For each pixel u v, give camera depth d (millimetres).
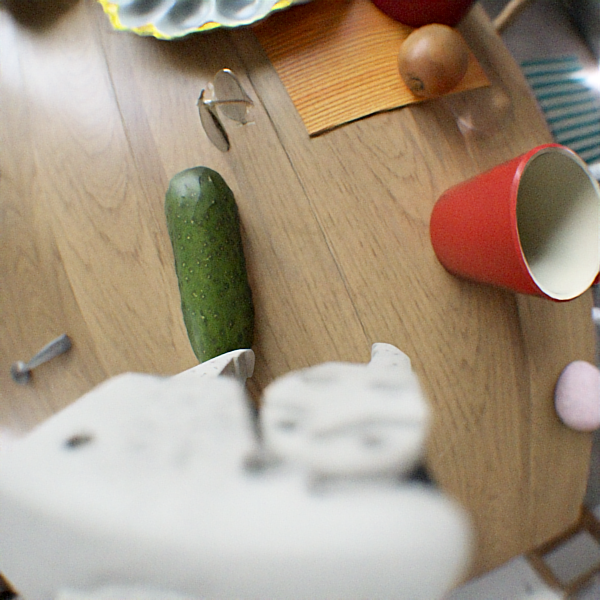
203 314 153
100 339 206
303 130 182
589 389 161
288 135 182
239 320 166
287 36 167
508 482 227
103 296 200
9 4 149
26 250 195
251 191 189
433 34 123
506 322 200
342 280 197
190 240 146
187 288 153
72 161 184
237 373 96
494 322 200
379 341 203
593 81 770
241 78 175
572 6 687
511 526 241
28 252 195
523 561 1163
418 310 199
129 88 175
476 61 165
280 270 196
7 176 184
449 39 121
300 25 165
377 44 167
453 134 179
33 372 214
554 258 131
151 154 184
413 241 192
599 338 963
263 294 199
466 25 161
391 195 188
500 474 225
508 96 171
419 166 184
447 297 198
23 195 187
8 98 170
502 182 103
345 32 165
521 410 213
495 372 206
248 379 208
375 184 187
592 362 206
